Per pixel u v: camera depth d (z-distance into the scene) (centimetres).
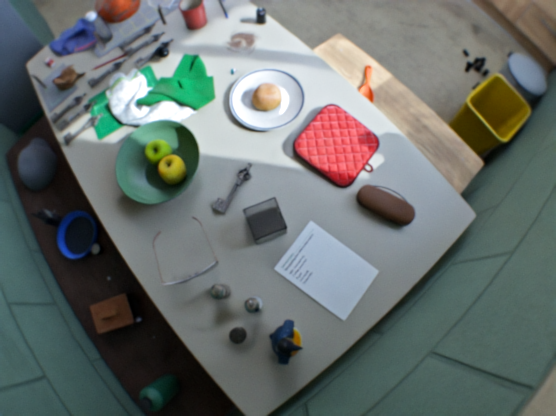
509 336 31.8
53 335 81.0
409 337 56.8
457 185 110.0
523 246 47.2
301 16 186.2
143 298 100.3
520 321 32.2
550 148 71.1
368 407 44.3
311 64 88.8
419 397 36.6
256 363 68.9
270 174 80.1
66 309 97.7
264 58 89.4
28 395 54.0
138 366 94.4
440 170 111.5
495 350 32.0
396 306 80.0
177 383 91.0
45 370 66.7
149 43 90.9
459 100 171.0
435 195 78.8
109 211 77.9
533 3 145.9
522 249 46.7
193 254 75.2
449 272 69.3
